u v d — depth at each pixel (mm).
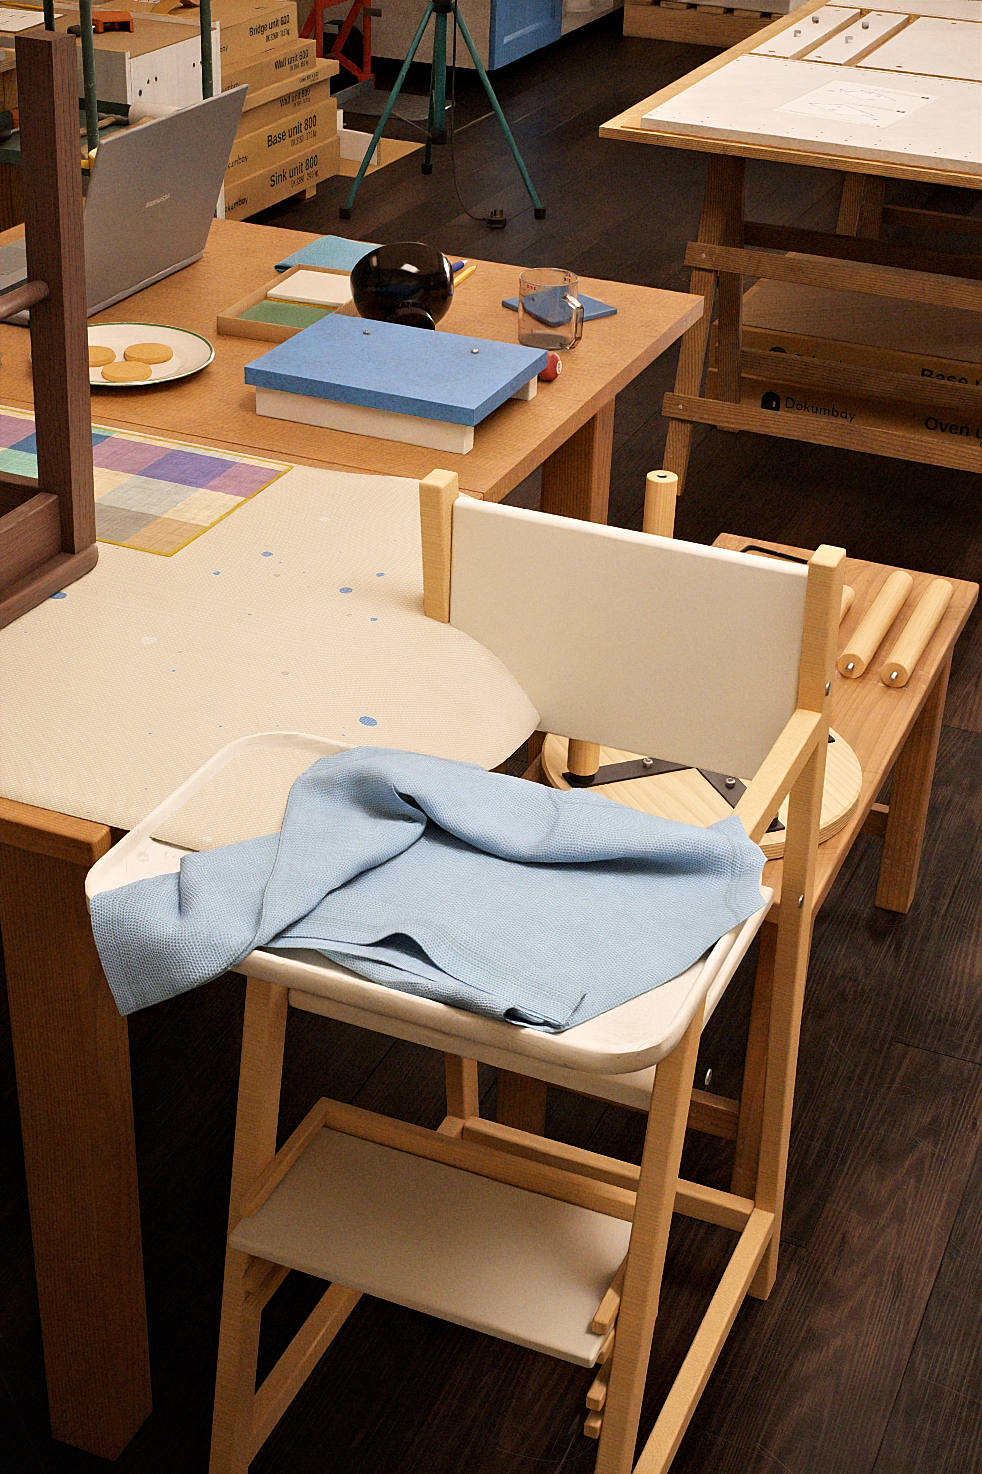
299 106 5511
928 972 2647
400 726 1655
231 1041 2473
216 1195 2242
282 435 2142
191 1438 1954
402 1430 1972
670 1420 1821
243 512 1967
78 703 1635
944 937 2716
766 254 3784
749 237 3973
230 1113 2360
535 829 1482
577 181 5914
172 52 4543
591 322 2494
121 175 2329
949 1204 2273
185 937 1341
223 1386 1736
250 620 1771
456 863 1460
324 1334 1900
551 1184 1684
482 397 2111
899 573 2546
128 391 2236
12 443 2092
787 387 4279
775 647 1679
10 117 4214
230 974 2588
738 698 1714
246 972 1345
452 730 1674
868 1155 2338
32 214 1687
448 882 1438
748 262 3799
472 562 1755
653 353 2452
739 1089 2431
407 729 1654
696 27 7616
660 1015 1321
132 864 1448
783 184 5970
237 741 1570
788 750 1635
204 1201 2233
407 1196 1680
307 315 2444
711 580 1675
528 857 1454
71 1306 1844
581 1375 2040
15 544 1753
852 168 3429
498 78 7028
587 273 5161
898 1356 2077
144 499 1983
